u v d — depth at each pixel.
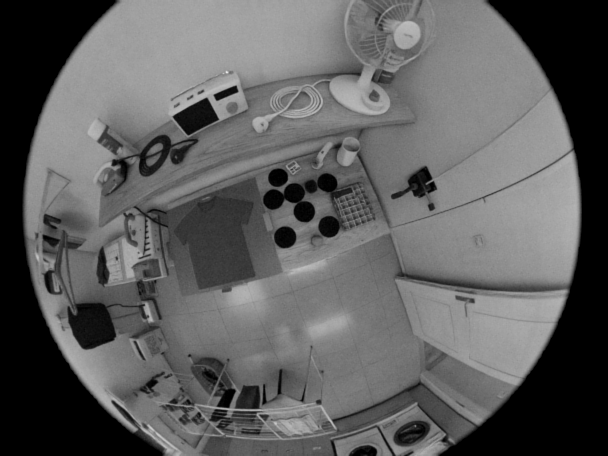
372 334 1.508
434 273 1.153
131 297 1.302
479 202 0.329
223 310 1.541
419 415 0.583
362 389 1.284
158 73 0.240
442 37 0.181
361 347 1.468
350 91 0.409
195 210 0.880
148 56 0.172
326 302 1.605
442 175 0.463
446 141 0.394
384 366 1.378
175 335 1.393
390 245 1.761
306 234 0.876
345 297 1.620
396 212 0.827
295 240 0.864
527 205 0.284
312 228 0.884
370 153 0.895
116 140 0.266
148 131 0.395
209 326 1.478
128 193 0.348
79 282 0.519
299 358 1.431
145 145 0.390
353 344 1.480
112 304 0.917
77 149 0.186
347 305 1.599
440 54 0.234
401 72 0.427
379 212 0.914
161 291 1.530
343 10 0.226
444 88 0.302
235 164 0.849
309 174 0.956
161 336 1.309
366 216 0.859
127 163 0.374
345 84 0.417
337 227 0.884
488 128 0.221
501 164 0.217
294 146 0.883
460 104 0.278
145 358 0.834
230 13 0.180
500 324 0.328
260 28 0.254
